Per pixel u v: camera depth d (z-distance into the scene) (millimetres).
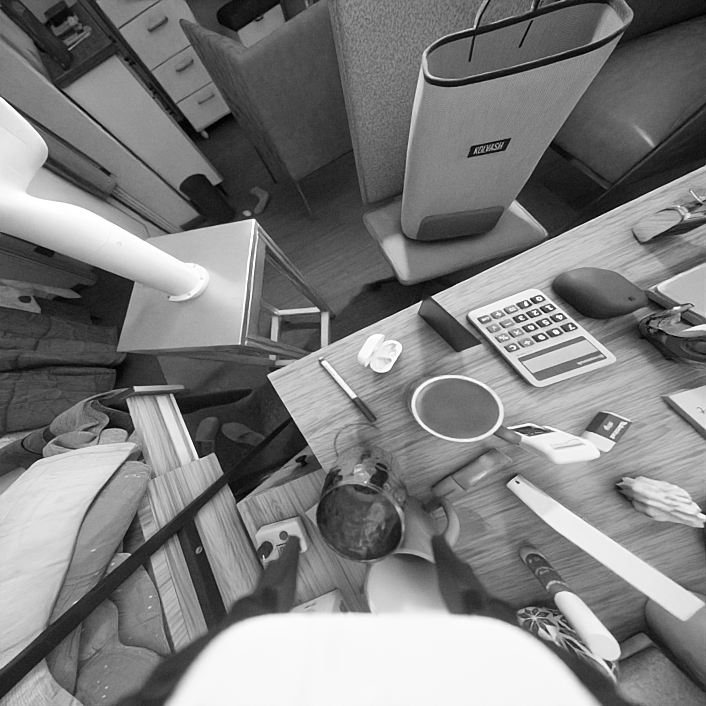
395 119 502
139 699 57
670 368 237
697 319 233
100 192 1110
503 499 239
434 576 199
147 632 263
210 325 416
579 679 59
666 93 605
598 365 241
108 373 1171
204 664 52
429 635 57
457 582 86
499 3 375
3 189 220
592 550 163
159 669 62
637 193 999
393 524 194
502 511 236
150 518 333
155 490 361
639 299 231
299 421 309
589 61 288
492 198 498
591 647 147
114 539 278
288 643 56
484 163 418
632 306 233
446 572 97
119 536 283
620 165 698
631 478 222
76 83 913
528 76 300
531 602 214
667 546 204
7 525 246
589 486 227
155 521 335
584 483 228
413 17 369
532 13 314
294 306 1235
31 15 799
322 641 56
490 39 339
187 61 1448
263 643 56
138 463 342
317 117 876
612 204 1010
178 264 400
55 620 224
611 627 199
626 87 644
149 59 1383
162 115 1090
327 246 1295
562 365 248
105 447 344
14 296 1189
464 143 385
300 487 406
